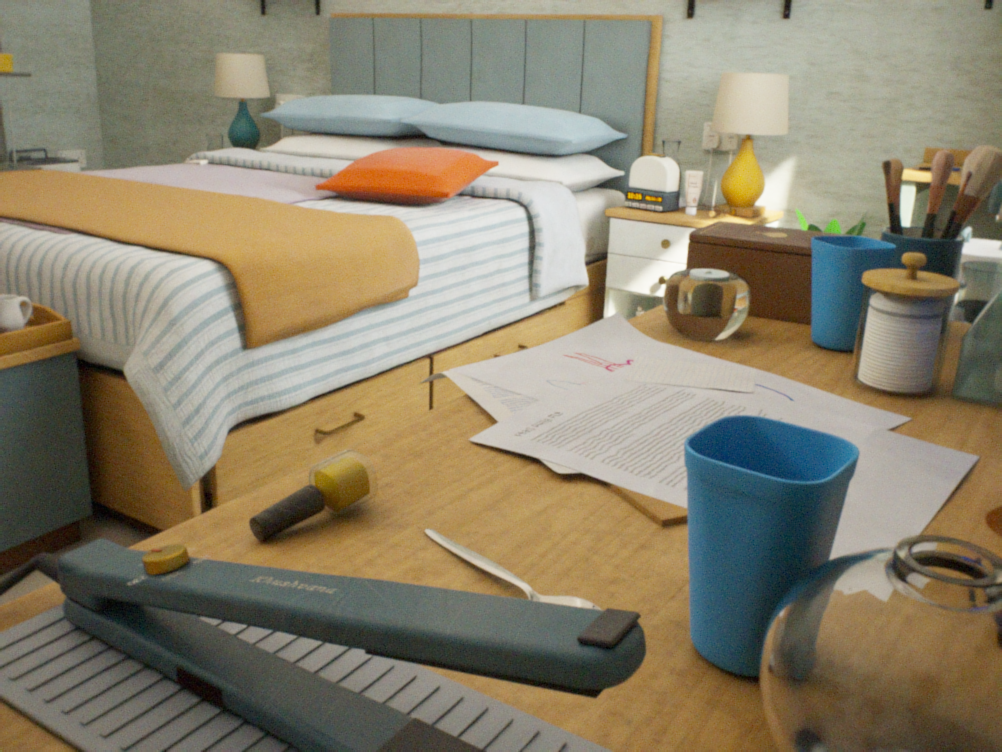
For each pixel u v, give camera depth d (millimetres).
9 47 4532
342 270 2086
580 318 3214
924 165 2802
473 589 481
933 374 845
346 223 2219
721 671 423
